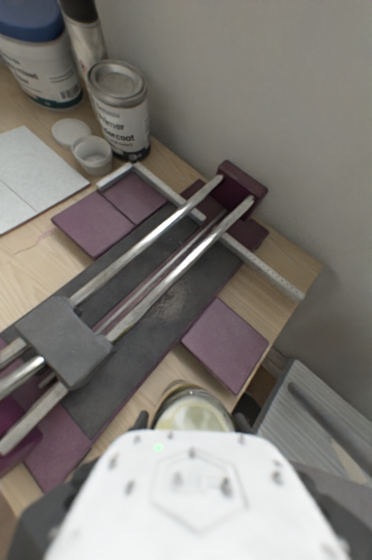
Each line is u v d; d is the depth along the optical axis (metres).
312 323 0.654
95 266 0.343
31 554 0.097
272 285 0.404
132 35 0.428
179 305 0.334
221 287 0.361
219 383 0.327
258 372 1.074
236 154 0.431
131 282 0.340
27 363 0.215
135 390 0.288
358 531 0.108
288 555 0.070
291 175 0.386
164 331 0.316
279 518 0.079
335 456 0.373
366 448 0.240
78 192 0.430
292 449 0.368
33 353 0.287
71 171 0.440
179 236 0.385
